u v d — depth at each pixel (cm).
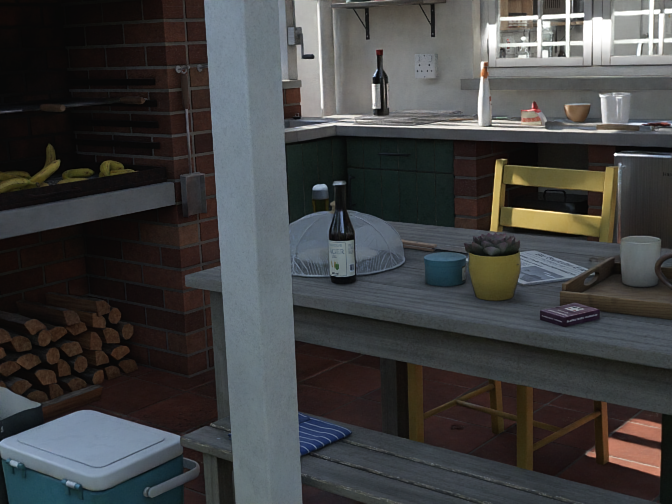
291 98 523.8
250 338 189.1
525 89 471.7
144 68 388.0
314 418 231.6
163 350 411.7
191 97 390.9
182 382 400.0
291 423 196.7
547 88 464.8
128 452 248.2
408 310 206.7
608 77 450.6
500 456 318.7
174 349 406.7
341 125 471.6
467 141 434.8
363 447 218.9
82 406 377.6
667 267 221.1
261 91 181.0
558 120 414.9
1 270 400.2
